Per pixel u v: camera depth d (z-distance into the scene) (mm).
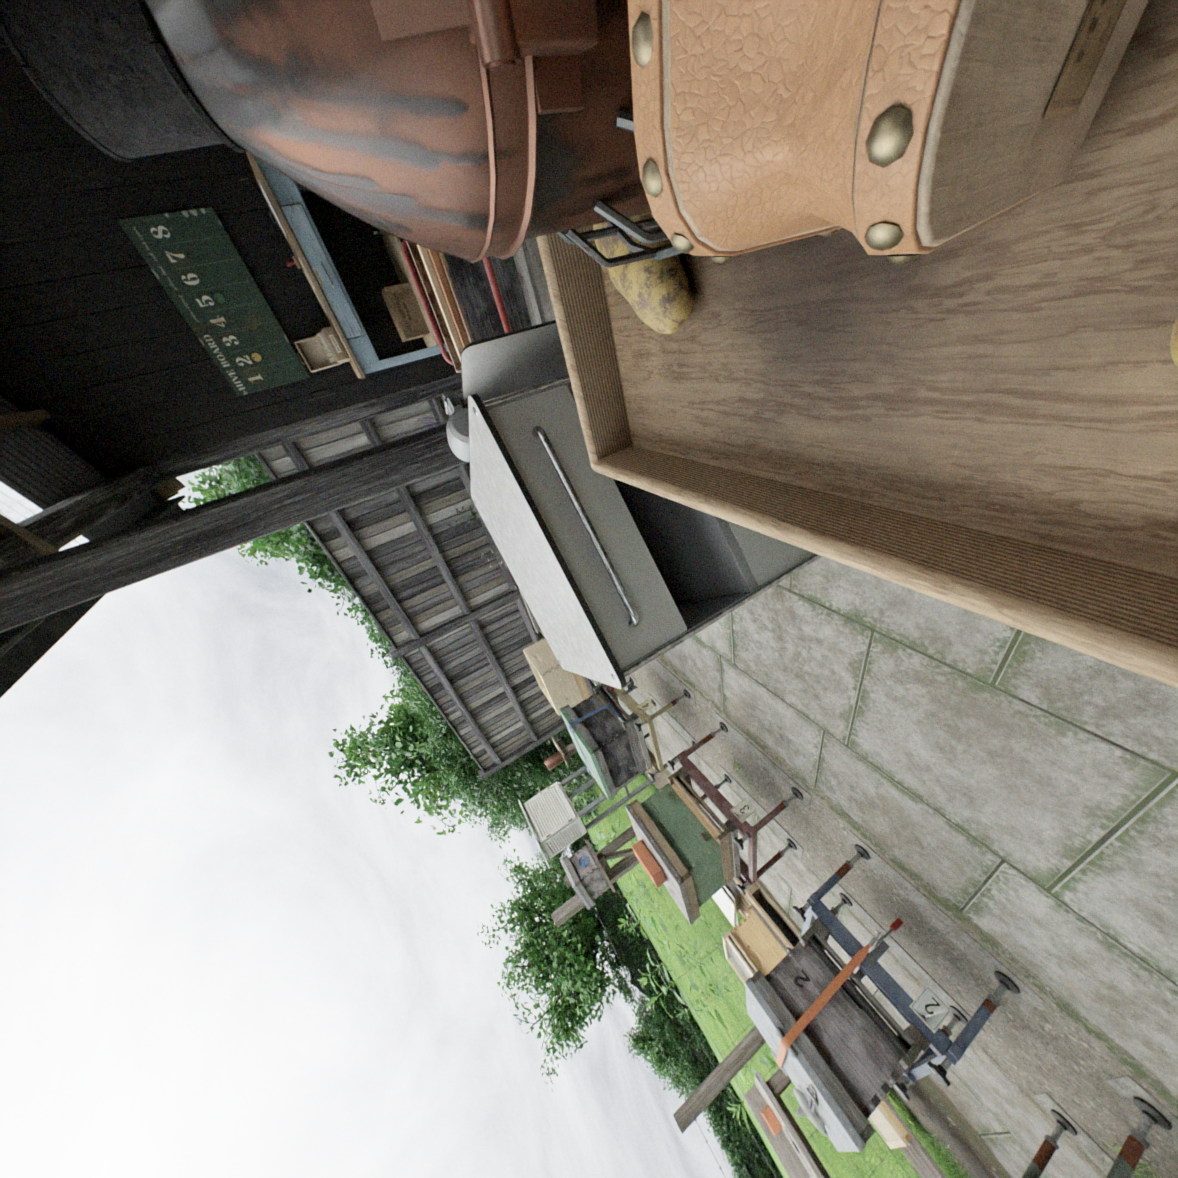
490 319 1479
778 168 78
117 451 2640
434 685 4780
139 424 2639
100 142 104
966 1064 1939
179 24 88
